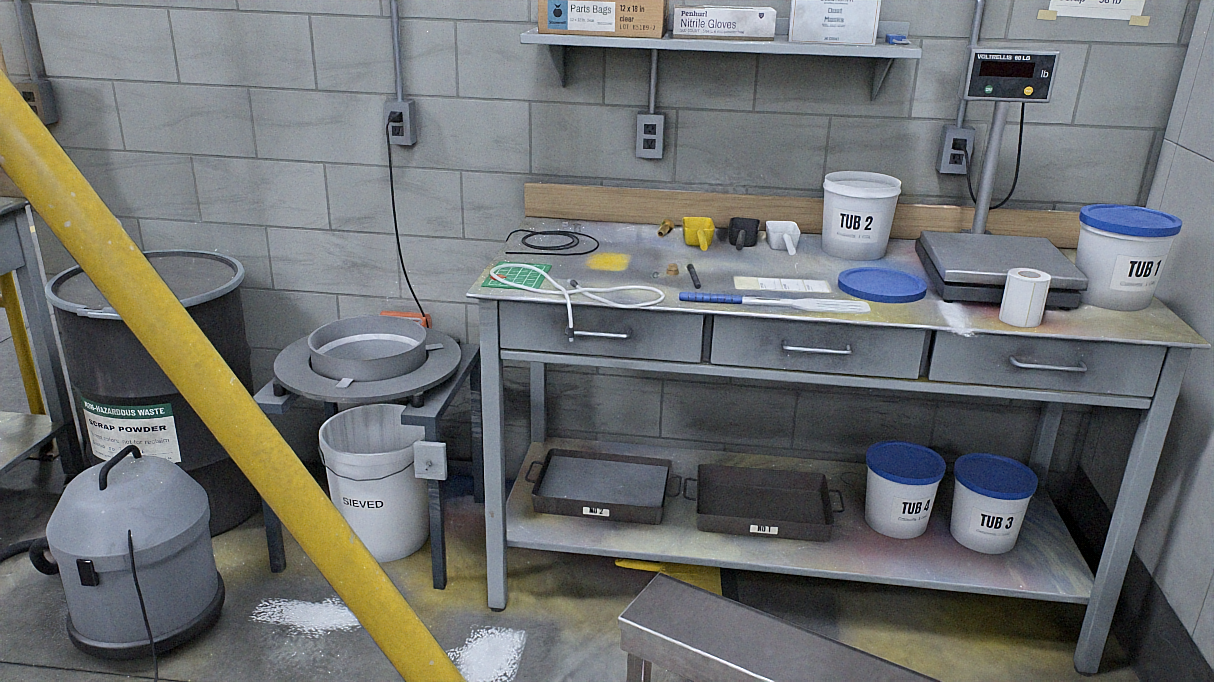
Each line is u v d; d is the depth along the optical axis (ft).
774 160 8.462
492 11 8.268
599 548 7.974
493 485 7.671
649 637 4.810
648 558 7.944
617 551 7.958
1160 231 6.642
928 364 9.033
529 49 8.354
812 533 8.084
